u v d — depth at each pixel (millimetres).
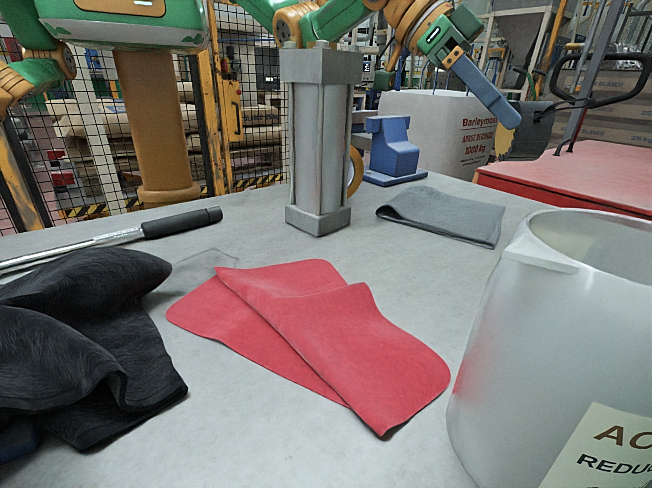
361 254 433
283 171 2135
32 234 447
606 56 1435
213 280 364
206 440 210
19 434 197
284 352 276
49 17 523
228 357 271
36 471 190
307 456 204
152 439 209
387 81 441
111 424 210
